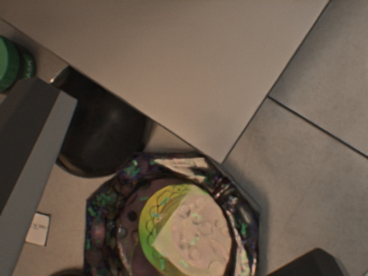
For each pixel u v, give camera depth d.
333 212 0.231
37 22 0.181
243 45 0.152
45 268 0.288
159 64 0.162
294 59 0.240
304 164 0.237
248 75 0.151
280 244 0.239
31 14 0.182
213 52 0.156
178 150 0.260
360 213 0.227
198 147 0.156
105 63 0.170
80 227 0.280
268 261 0.241
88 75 0.172
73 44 0.175
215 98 0.155
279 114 0.242
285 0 0.148
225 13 0.155
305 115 0.237
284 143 0.240
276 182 0.241
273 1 0.149
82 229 0.280
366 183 0.226
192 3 0.159
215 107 0.155
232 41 0.153
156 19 0.163
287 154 0.240
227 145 0.153
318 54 0.236
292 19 0.147
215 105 0.155
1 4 0.187
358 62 0.230
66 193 0.285
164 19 0.162
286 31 0.148
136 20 0.166
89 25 0.173
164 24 0.162
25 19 0.183
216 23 0.156
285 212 0.239
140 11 0.166
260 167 0.244
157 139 0.265
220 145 0.153
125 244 0.256
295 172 0.238
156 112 0.162
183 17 0.160
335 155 0.232
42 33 0.180
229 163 0.250
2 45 0.265
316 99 0.236
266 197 0.242
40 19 0.180
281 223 0.239
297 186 0.237
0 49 0.265
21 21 0.183
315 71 0.237
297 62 0.240
